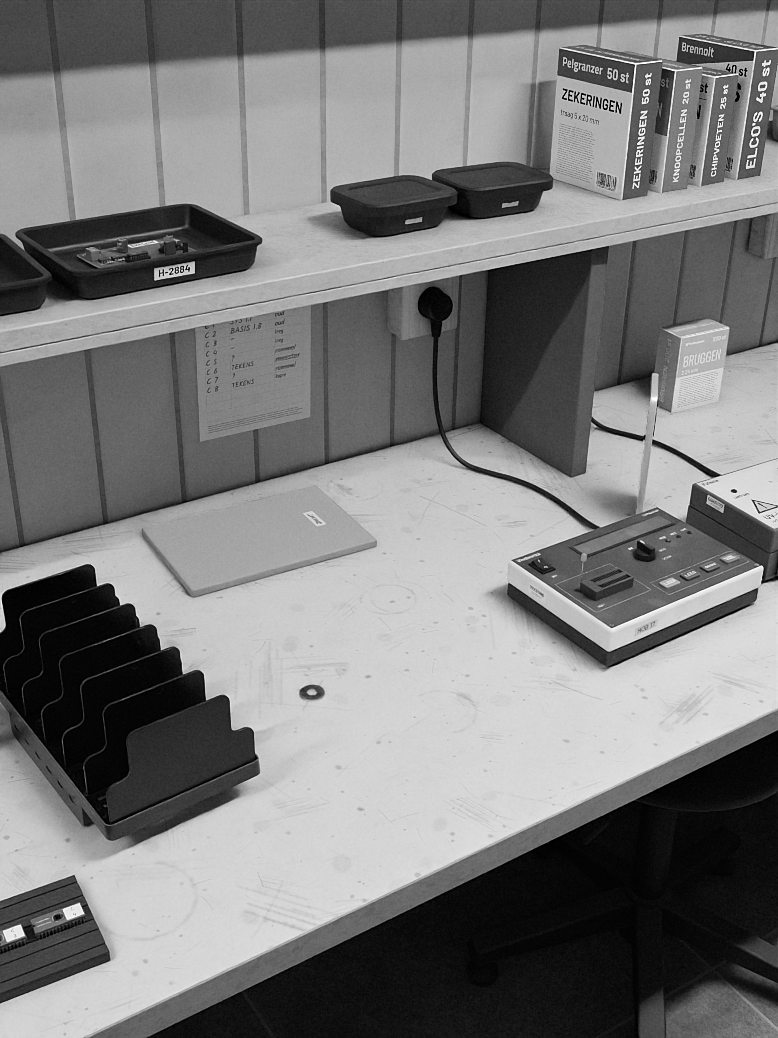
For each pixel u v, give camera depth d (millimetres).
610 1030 1761
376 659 1222
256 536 1405
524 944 1800
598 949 1886
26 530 1397
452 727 1133
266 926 927
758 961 1769
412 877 972
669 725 1140
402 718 1143
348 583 1341
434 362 1548
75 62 1214
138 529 1434
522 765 1089
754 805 2167
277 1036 1742
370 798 1049
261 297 1186
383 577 1353
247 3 1284
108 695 1014
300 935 921
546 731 1130
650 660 1228
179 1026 1754
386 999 1800
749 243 1847
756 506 1367
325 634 1257
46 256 1146
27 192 1241
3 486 1359
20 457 1356
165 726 956
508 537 1432
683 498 1521
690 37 1547
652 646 1238
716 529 1396
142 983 880
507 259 1332
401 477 1557
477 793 1057
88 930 908
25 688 1061
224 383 1457
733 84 1472
